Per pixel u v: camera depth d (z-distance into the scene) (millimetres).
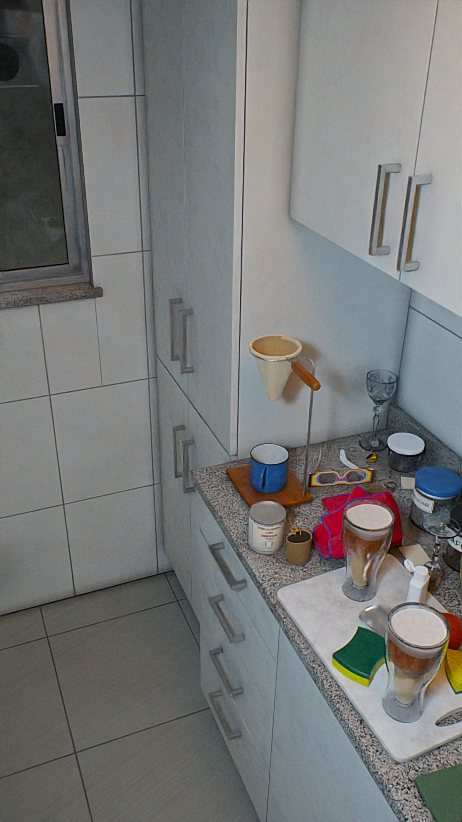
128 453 2344
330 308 1625
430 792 1007
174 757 2018
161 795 1922
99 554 2497
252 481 1601
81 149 1854
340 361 1708
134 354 2181
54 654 2323
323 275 1576
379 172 1095
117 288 2061
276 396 1498
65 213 1991
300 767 1407
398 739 1075
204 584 1834
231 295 1521
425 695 1143
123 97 1824
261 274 1517
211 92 1425
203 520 1736
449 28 950
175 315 1928
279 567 1408
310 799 1387
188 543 2236
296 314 1598
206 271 1638
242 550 1449
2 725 2096
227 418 1685
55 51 1795
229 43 1306
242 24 1266
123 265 2035
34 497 2287
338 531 1474
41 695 2187
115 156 1885
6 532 2309
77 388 2162
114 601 2527
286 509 1566
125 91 1819
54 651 2333
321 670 1196
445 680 1169
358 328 1682
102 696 2188
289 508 1569
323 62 1249
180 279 1830
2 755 2015
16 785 1940
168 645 2362
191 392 1917
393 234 1148
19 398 2107
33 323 2015
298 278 1556
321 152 1309
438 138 1008
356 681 1160
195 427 1941
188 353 1880
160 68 1683
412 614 1065
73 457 2271
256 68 1311
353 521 1247
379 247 1159
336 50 1205
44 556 2411
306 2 1266
